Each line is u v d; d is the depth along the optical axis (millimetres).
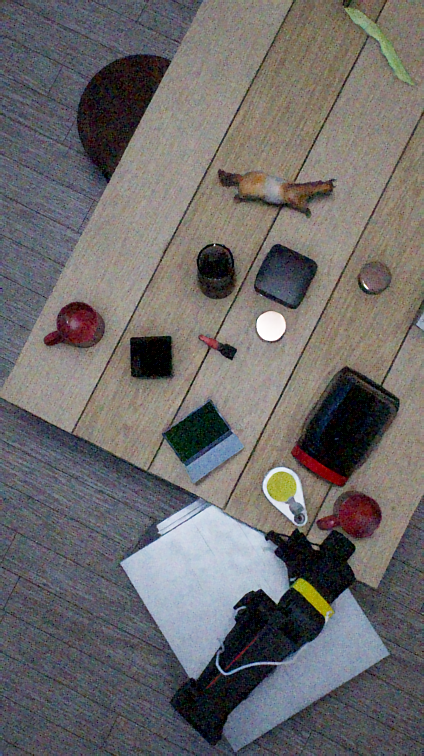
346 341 1780
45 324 1797
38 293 2551
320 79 1815
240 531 1839
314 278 1789
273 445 1770
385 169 1799
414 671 2457
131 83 2118
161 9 2594
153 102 1820
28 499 2514
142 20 2593
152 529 2267
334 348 1779
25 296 2551
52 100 2585
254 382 1779
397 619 2467
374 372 1774
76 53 2592
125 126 2113
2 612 2496
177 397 1781
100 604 2491
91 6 2600
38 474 2518
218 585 1834
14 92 2590
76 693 2477
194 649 1827
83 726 2471
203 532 1841
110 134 2112
